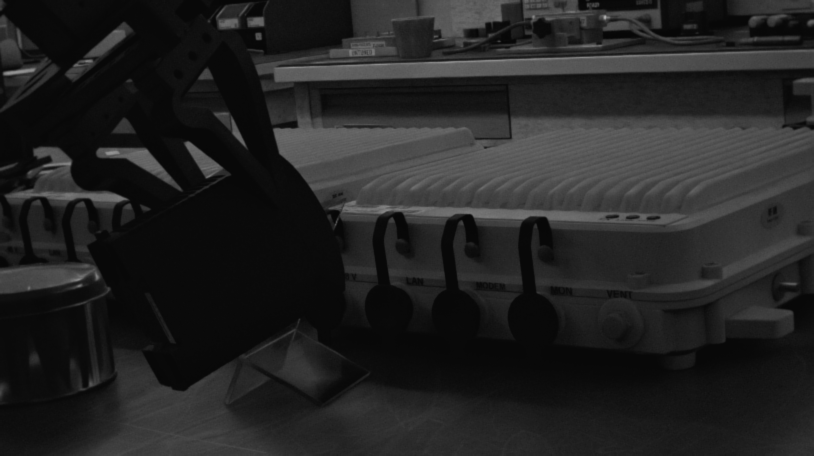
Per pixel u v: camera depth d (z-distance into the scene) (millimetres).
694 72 3475
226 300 720
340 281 748
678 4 3911
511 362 993
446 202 1071
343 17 5007
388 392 950
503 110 3821
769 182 1039
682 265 929
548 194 1023
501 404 903
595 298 947
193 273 714
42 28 707
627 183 1010
